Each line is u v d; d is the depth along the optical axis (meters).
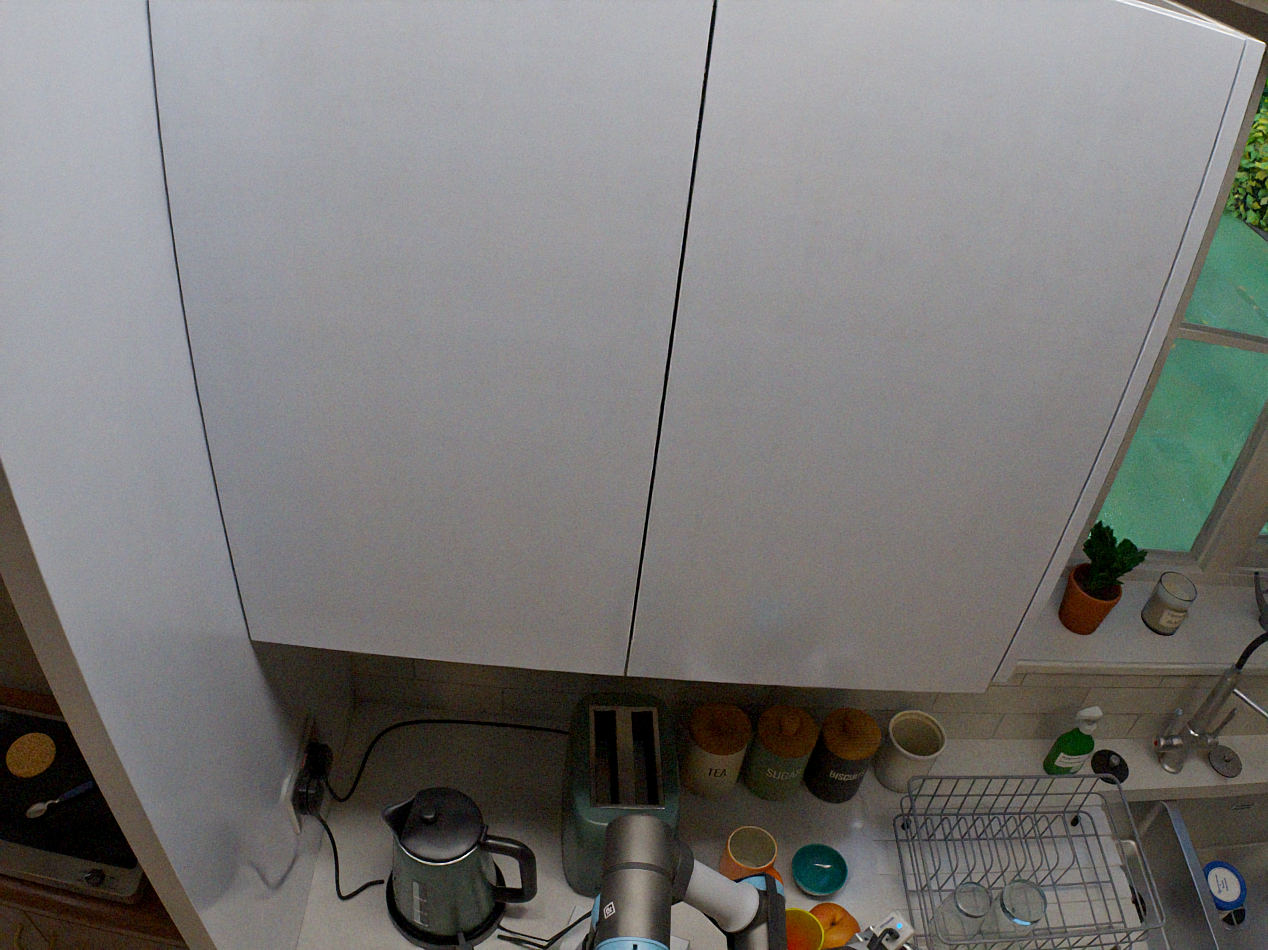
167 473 0.785
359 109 0.679
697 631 1.006
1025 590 0.966
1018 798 1.563
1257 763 1.634
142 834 0.779
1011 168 0.694
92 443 0.642
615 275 0.762
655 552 0.940
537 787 1.523
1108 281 0.748
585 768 1.339
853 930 1.276
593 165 0.706
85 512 0.639
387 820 1.220
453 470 0.884
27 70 0.487
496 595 0.980
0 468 0.525
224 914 0.952
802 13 0.631
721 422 0.846
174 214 0.728
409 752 1.551
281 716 1.173
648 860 0.948
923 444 0.856
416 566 0.958
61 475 0.599
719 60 0.655
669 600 0.979
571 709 1.618
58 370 0.583
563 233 0.741
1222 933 1.375
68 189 0.564
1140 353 0.791
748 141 0.692
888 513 0.905
